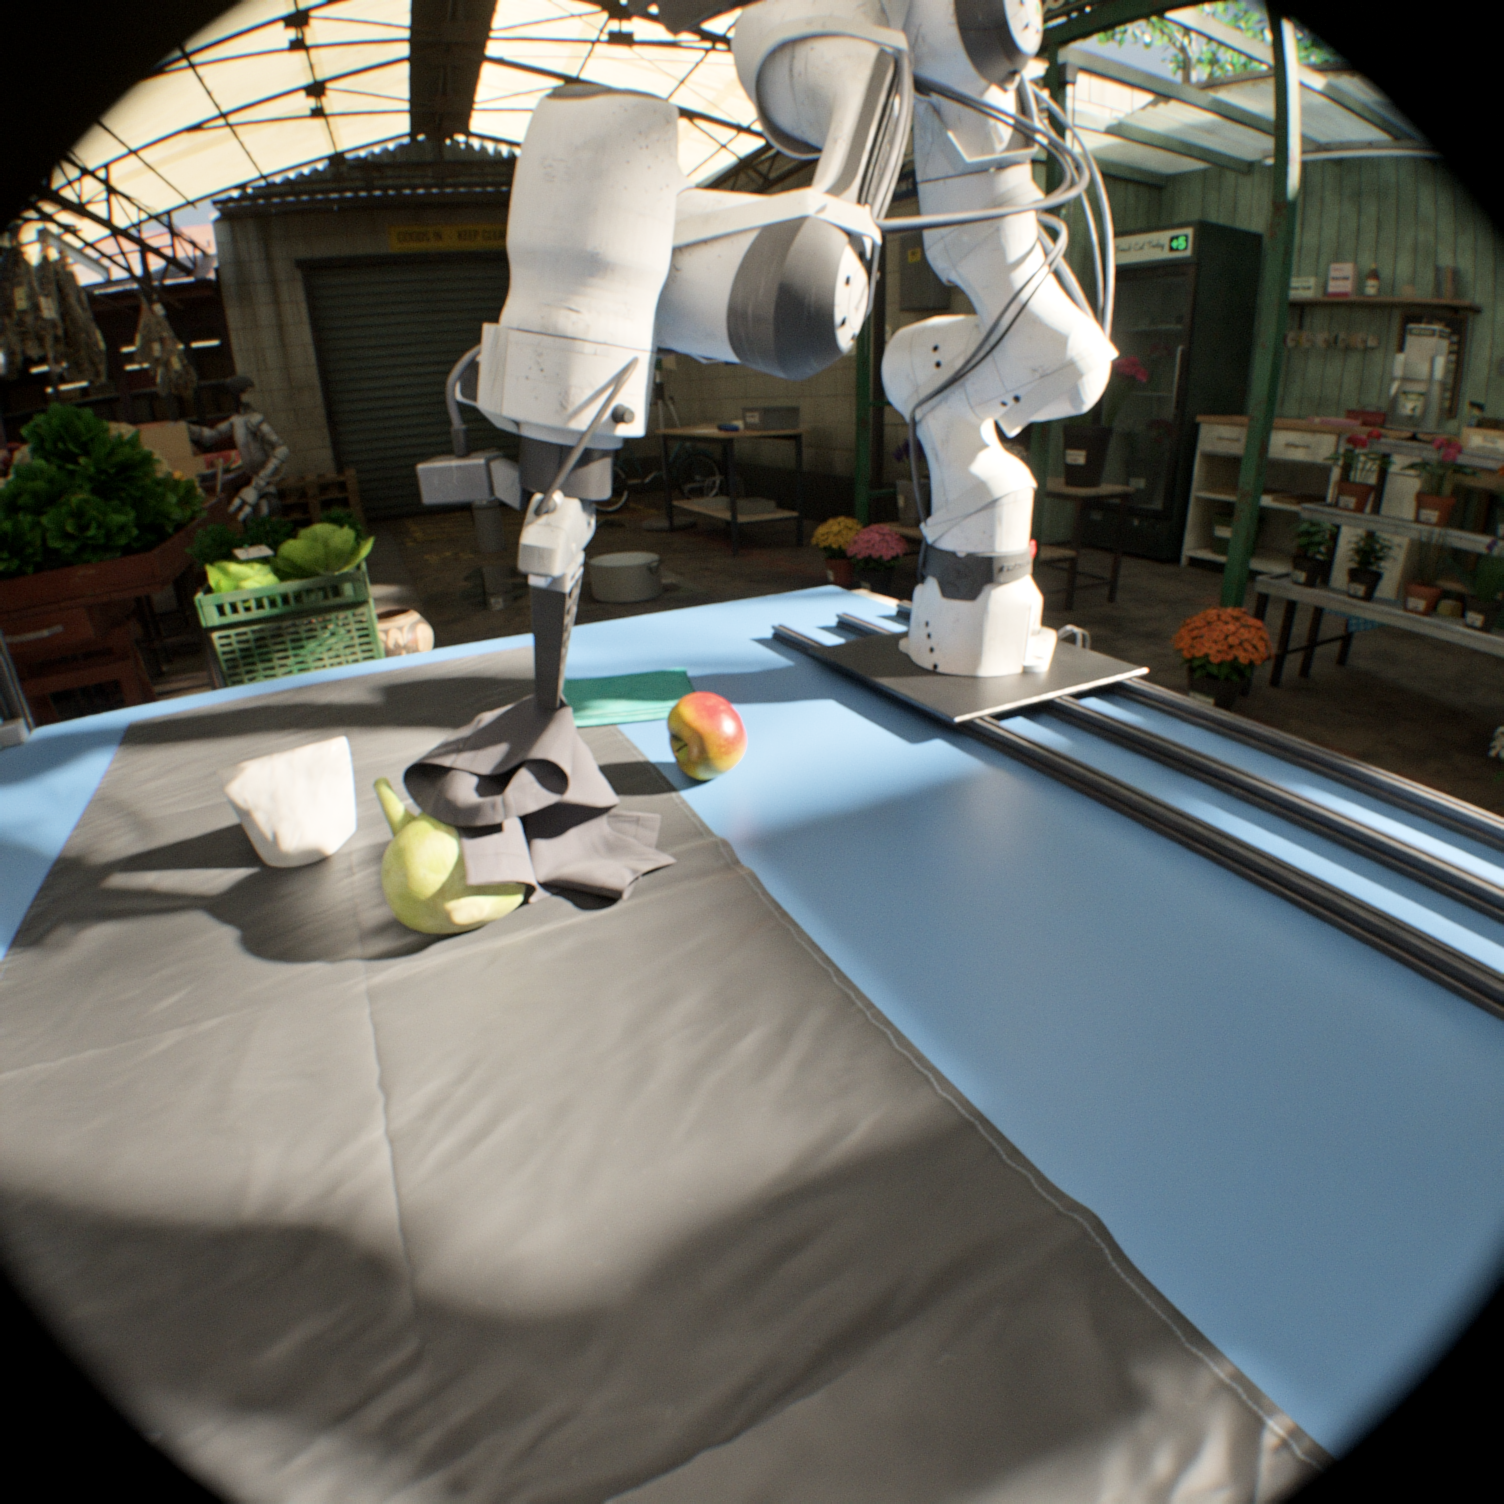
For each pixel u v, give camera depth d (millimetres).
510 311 403
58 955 527
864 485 4528
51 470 1924
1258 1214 331
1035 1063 426
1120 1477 240
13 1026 456
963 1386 277
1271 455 4052
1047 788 715
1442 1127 357
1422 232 3437
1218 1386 264
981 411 832
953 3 539
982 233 711
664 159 378
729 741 719
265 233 6643
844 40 461
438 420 8023
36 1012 470
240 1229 339
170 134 4158
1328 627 3555
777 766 778
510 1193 363
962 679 909
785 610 1324
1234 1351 277
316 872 627
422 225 7213
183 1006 481
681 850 626
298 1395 272
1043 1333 293
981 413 836
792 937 534
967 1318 297
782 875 603
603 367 408
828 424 6246
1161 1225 332
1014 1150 375
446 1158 381
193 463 3479
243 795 607
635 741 847
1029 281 711
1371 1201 327
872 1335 294
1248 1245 318
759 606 1355
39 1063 428
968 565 877
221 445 7505
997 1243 328
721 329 451
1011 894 570
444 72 4904
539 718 538
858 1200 355
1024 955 509
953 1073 423
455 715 935
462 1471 251
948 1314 298
